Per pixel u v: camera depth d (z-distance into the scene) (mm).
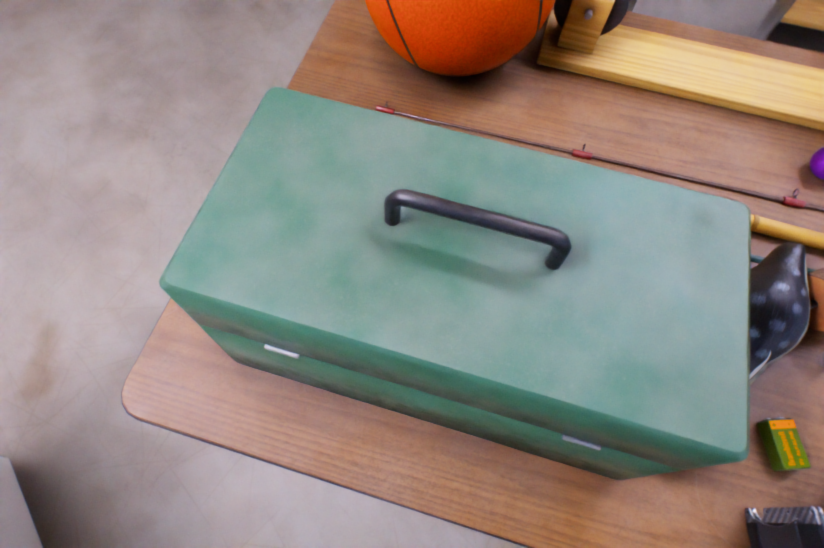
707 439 310
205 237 360
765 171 640
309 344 361
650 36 717
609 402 318
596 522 462
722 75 688
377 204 376
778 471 486
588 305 346
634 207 382
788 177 637
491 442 489
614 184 391
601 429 335
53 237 1403
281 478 1156
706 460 328
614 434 337
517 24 555
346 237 364
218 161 1529
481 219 331
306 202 375
